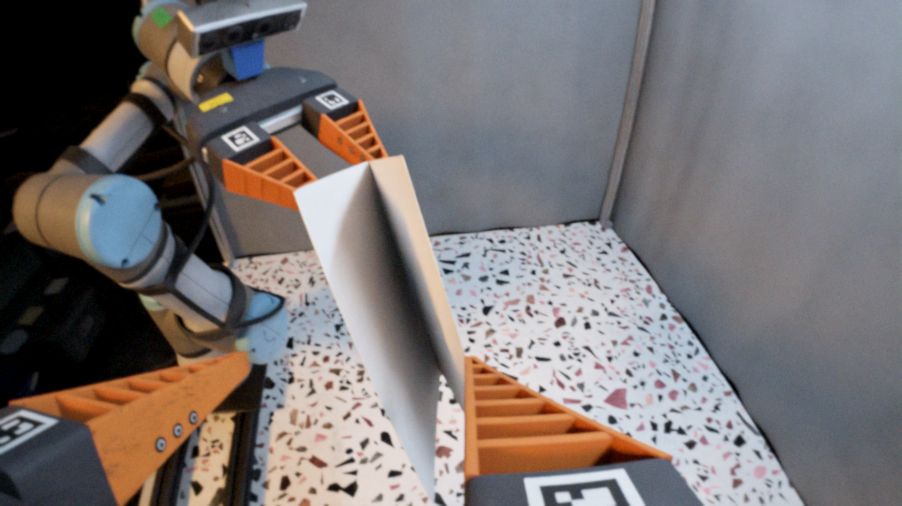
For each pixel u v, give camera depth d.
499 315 0.736
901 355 0.282
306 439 0.532
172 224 2.450
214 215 0.766
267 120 0.248
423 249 0.160
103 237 0.224
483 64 0.699
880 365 0.309
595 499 0.052
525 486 0.058
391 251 0.267
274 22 0.226
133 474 0.076
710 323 0.645
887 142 0.284
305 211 0.146
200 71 0.243
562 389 0.604
